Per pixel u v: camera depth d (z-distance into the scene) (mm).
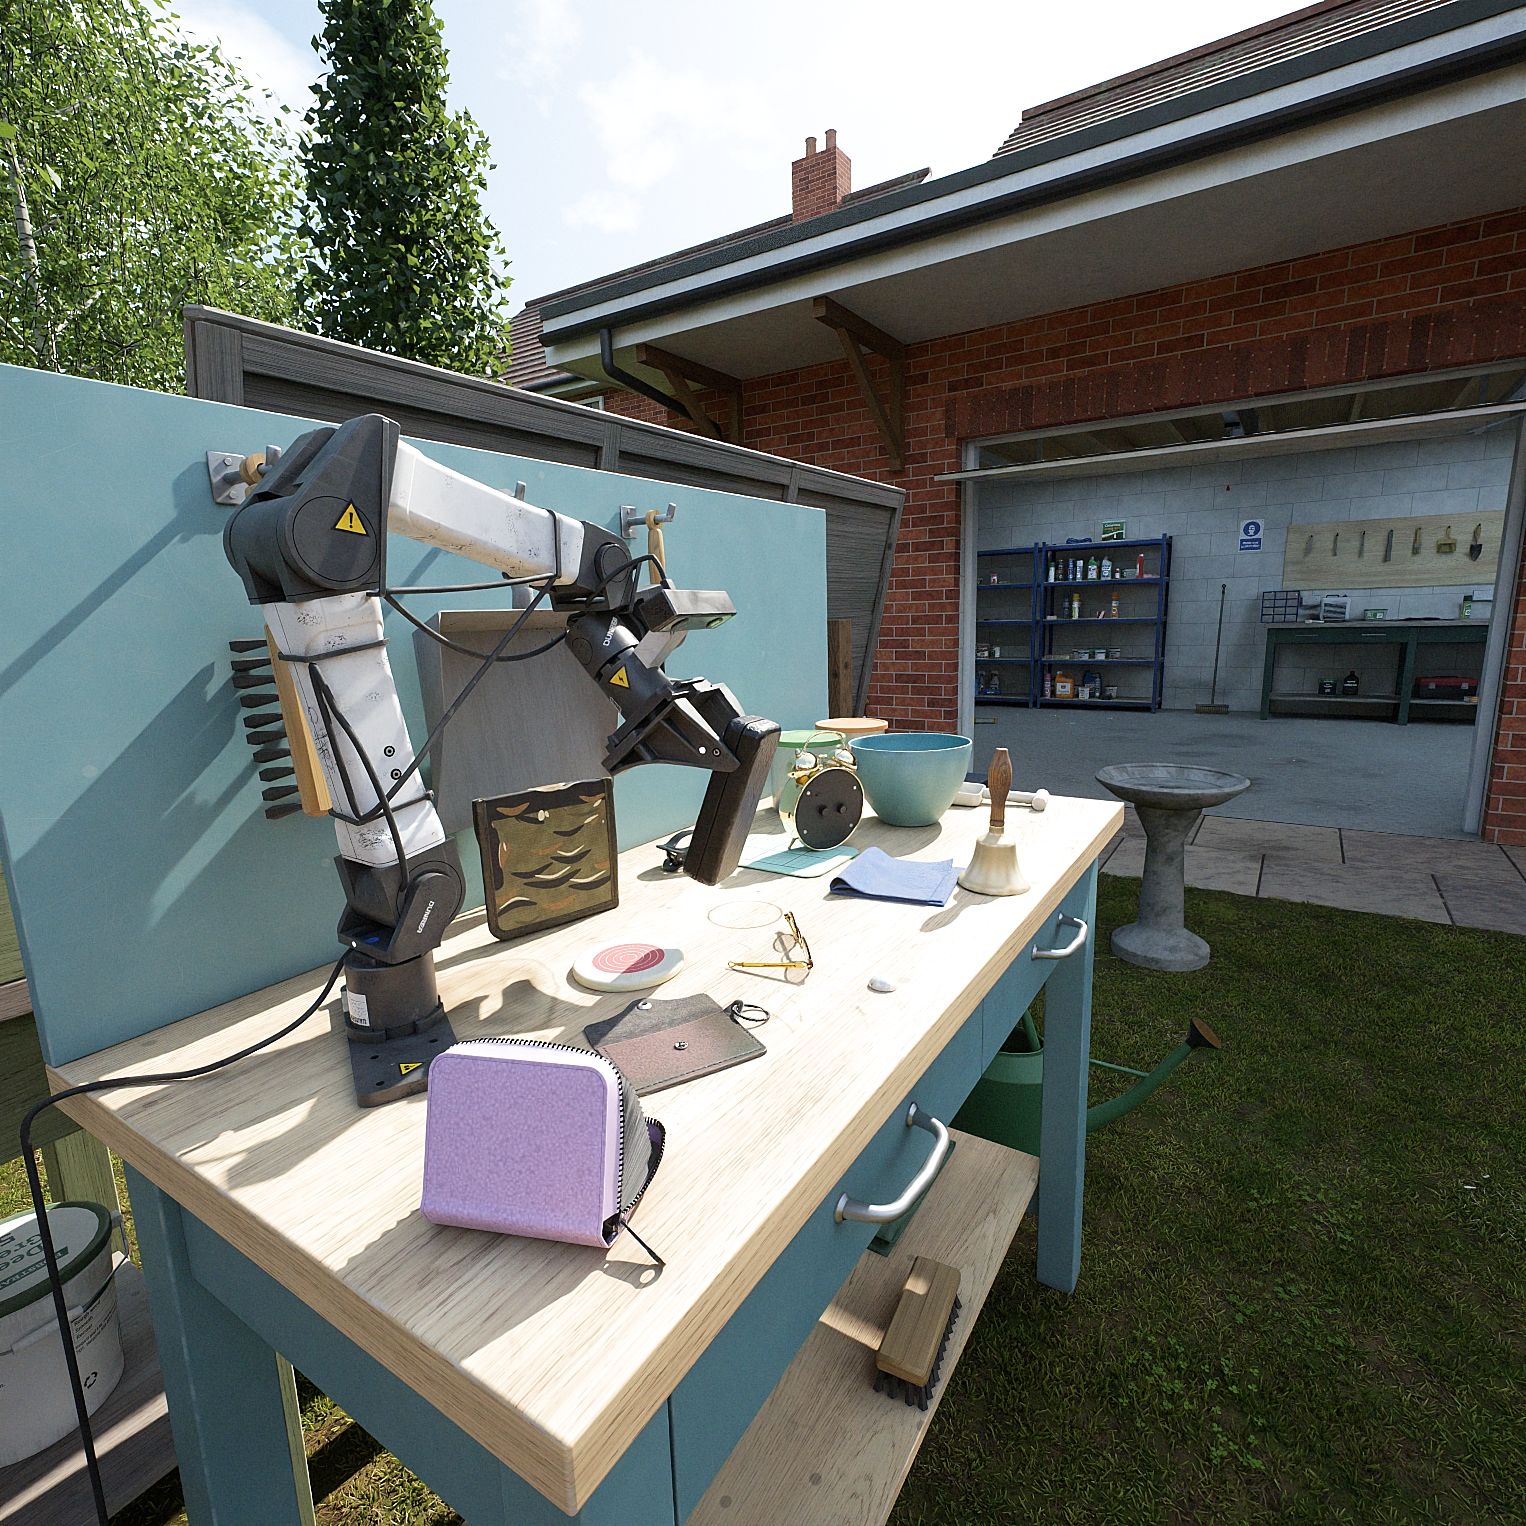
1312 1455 1152
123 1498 950
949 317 4480
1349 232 3618
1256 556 8118
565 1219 413
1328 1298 1393
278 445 709
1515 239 3472
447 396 1107
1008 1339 1331
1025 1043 1838
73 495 597
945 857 1053
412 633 803
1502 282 3513
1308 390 4024
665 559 1142
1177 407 4277
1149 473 8495
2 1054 792
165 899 664
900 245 3721
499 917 808
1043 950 1002
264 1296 578
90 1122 587
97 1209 1097
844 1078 567
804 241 4032
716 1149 496
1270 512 7995
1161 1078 1645
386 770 597
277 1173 489
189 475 655
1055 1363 1289
